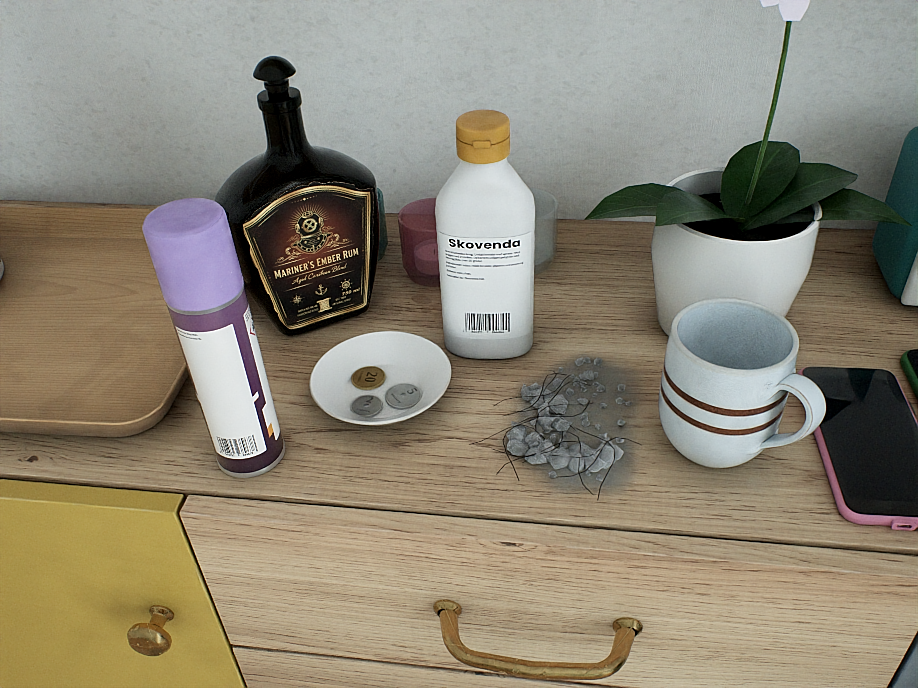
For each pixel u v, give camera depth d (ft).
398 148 2.724
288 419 2.082
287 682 2.298
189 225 1.551
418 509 1.846
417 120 2.652
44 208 2.804
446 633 1.887
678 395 1.777
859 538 1.727
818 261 2.530
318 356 2.274
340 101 2.648
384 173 2.789
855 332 2.256
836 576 1.690
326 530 1.834
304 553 1.900
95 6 2.564
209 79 2.664
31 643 2.365
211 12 2.524
